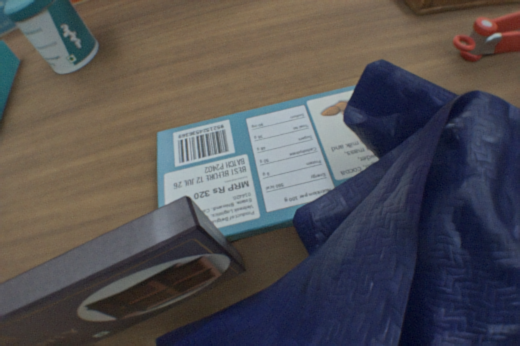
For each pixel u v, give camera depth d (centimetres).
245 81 21.0
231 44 23.3
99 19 27.8
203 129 17.7
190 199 8.2
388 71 13.1
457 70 19.7
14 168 19.3
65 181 18.3
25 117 21.9
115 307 10.0
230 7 26.0
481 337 8.0
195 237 8.1
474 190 8.2
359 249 8.0
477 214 8.0
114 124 20.3
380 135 12.9
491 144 8.8
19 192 18.2
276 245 15.0
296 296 9.6
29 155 19.8
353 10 24.1
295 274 10.8
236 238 15.0
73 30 21.8
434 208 9.1
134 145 19.1
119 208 16.9
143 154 18.7
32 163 19.4
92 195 17.5
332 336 7.1
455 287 8.4
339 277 8.3
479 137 8.8
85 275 7.3
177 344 10.1
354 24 23.1
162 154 17.1
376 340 6.0
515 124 9.2
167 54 23.5
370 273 7.1
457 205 8.5
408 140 11.0
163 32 25.1
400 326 5.8
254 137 17.0
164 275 9.5
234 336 9.7
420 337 9.2
